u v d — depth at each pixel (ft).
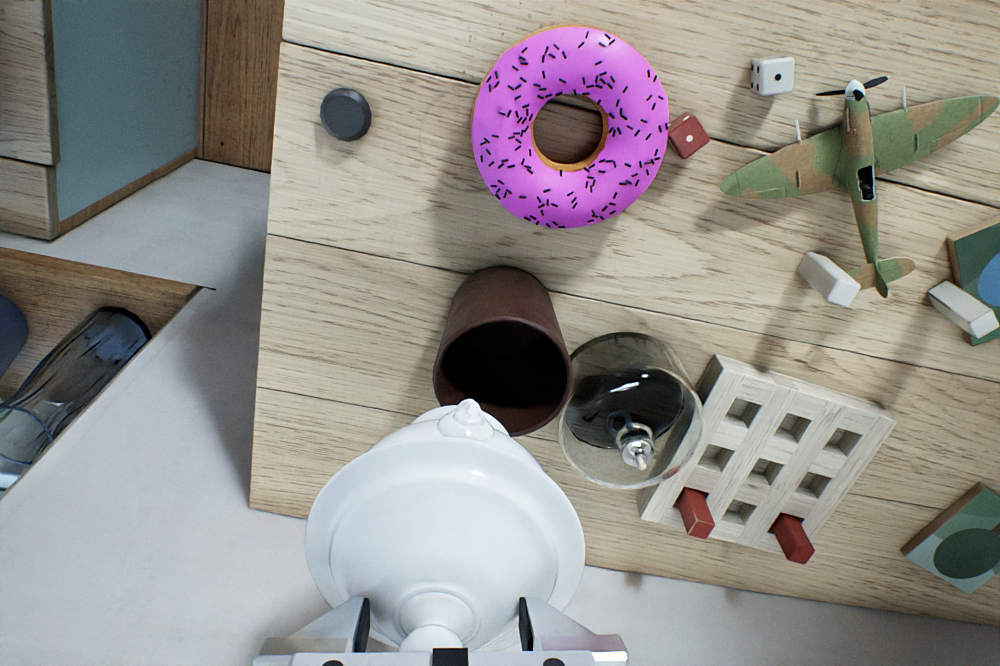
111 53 2.855
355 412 1.549
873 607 1.825
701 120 1.250
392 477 0.815
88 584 1.405
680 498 1.563
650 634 1.605
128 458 1.753
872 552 1.733
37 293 2.571
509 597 0.799
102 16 2.729
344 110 1.221
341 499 0.840
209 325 2.414
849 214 1.328
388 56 1.206
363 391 1.523
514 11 1.171
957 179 1.293
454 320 1.208
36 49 2.359
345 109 1.220
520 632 0.797
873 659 1.672
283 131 1.268
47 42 2.370
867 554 1.736
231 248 3.021
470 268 1.388
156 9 3.167
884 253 1.364
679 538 1.713
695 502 1.519
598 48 1.098
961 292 1.331
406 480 0.805
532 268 1.387
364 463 0.821
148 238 2.930
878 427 1.469
